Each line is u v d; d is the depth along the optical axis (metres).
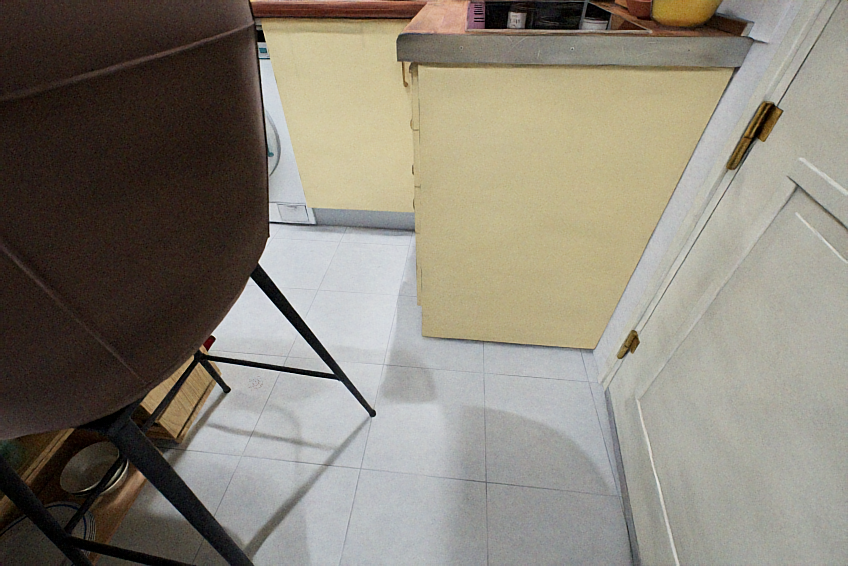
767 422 0.503
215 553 0.835
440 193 0.894
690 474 0.653
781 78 0.568
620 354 1.012
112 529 0.862
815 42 0.518
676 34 0.663
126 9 0.217
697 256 0.732
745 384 0.552
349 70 1.284
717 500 0.578
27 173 0.196
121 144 0.233
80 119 0.208
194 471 0.968
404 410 1.091
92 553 0.828
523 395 1.125
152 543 0.850
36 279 0.222
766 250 0.547
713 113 0.718
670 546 0.679
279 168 1.622
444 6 1.016
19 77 0.179
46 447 0.707
